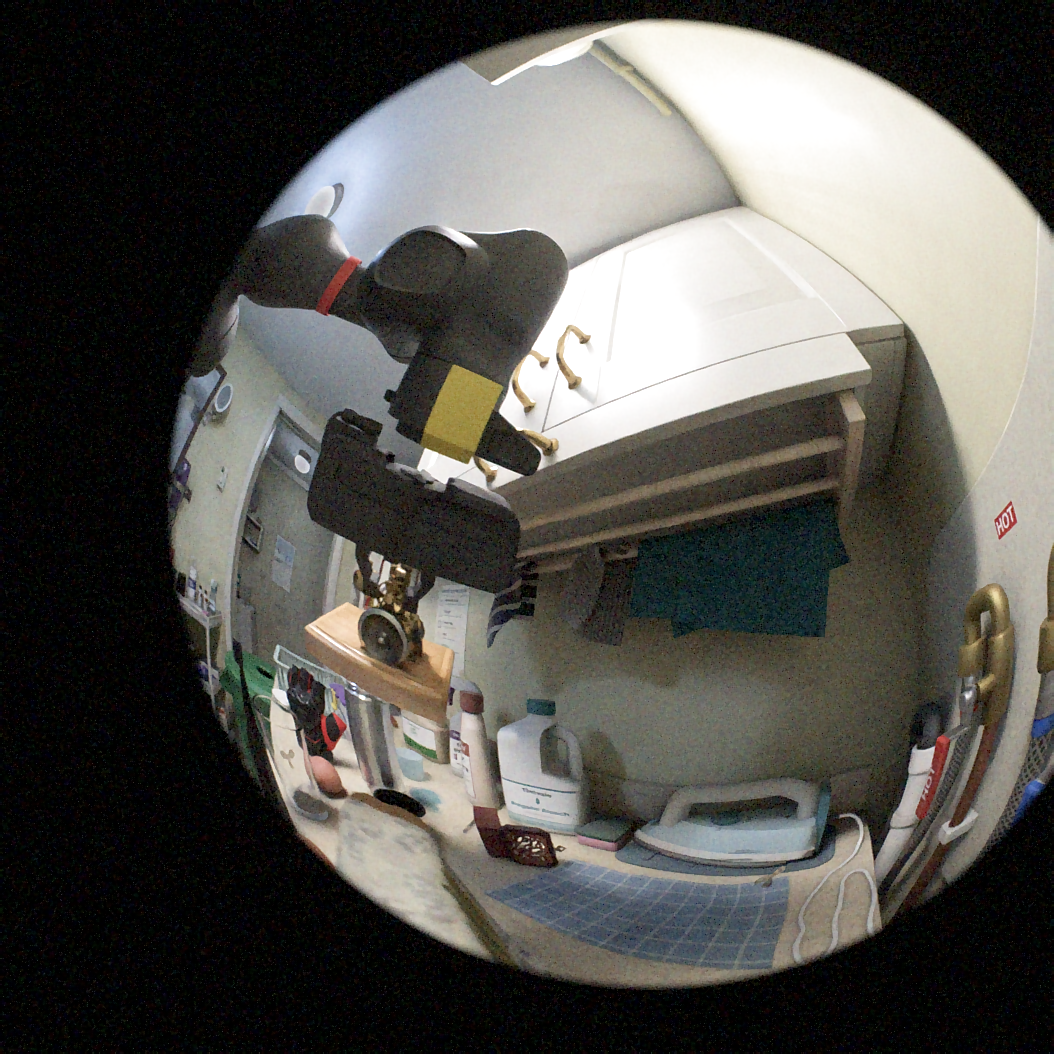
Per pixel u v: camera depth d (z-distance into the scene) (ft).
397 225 1.216
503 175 1.250
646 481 1.429
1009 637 0.219
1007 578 0.315
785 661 1.339
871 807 0.636
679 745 1.348
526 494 1.499
